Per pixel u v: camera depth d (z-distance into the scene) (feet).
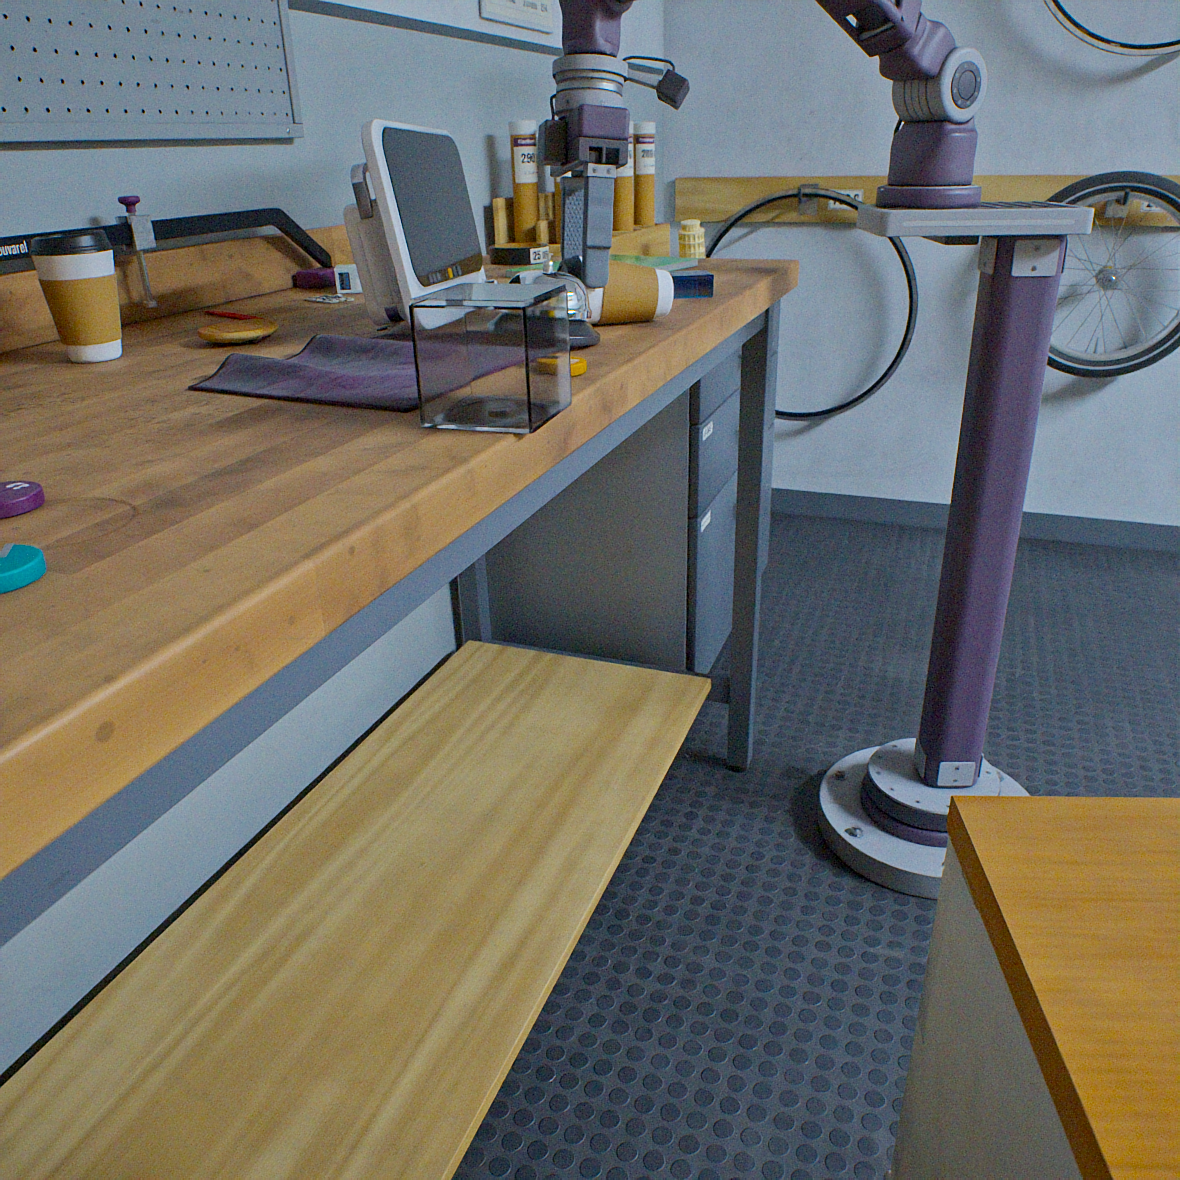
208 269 3.742
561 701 5.411
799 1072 3.944
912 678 6.824
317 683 1.621
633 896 4.914
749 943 4.600
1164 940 1.171
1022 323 4.048
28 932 3.418
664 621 5.994
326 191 4.460
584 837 4.338
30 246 2.899
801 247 8.837
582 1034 4.149
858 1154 3.608
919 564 8.646
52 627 1.199
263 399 2.298
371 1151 2.980
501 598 6.365
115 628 1.192
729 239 9.035
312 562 1.383
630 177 6.535
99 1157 2.971
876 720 6.343
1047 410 8.648
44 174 3.104
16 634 1.183
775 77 8.343
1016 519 4.425
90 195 3.278
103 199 3.330
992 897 1.263
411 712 5.345
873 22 3.506
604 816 4.471
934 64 3.624
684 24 8.426
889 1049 4.031
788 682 6.821
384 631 1.799
